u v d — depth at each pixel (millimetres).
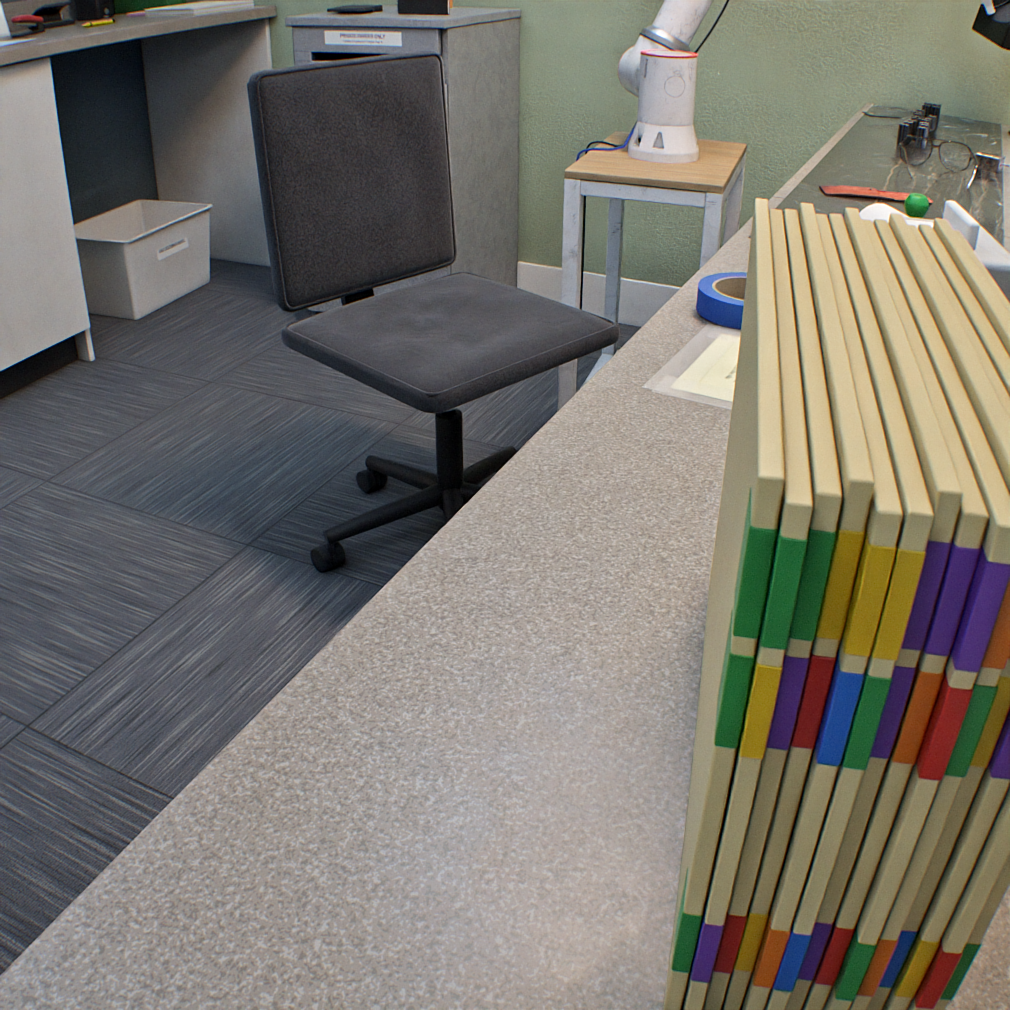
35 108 2395
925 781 285
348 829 457
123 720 1566
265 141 1669
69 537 2027
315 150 1728
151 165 3578
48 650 1711
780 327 356
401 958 397
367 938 405
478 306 1846
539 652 570
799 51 2492
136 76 3388
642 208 2896
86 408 2560
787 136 2614
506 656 567
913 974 335
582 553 657
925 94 2400
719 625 383
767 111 2606
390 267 1930
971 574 254
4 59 2227
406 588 622
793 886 321
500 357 1652
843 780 293
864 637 266
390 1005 378
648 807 470
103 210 3422
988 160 1775
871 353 335
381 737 510
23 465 2294
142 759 1493
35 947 392
